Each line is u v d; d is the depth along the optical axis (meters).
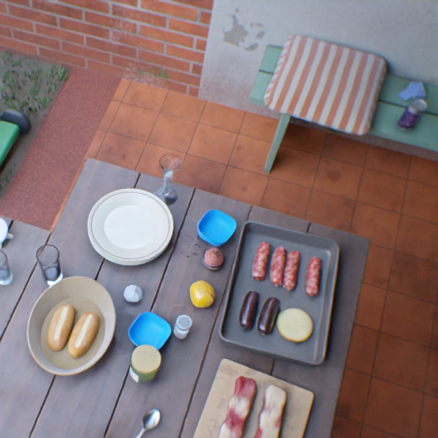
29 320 1.614
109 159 2.870
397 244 2.643
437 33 2.292
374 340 2.447
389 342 2.442
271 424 1.498
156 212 1.801
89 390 1.600
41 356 1.611
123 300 1.714
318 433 1.541
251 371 1.598
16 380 1.615
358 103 2.283
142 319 1.669
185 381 1.607
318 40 2.446
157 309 1.701
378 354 2.420
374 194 2.761
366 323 2.480
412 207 2.726
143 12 2.692
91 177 1.905
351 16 2.356
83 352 1.618
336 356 1.631
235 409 1.516
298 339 1.633
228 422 1.501
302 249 1.775
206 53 2.766
